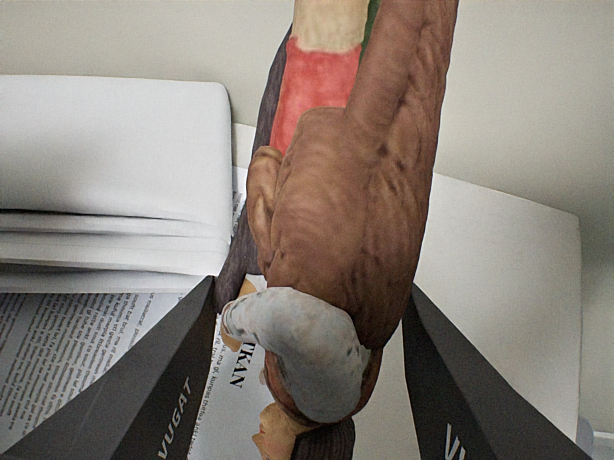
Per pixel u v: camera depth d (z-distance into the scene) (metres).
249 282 0.108
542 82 0.210
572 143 0.236
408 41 0.066
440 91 0.076
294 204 0.075
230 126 0.259
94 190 0.196
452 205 0.259
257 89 0.273
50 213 0.204
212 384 0.201
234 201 0.251
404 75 0.068
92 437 0.058
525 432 0.062
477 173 0.283
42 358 0.199
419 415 0.091
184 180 0.218
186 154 0.229
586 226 0.291
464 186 0.267
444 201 0.260
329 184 0.073
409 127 0.071
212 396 0.198
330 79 0.075
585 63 0.191
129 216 0.211
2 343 0.200
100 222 0.198
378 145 0.072
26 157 0.196
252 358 0.209
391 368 0.210
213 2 0.225
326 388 0.075
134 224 0.201
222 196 0.222
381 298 0.080
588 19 0.172
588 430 0.505
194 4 0.228
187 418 0.087
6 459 0.051
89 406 0.064
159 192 0.206
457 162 0.280
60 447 0.056
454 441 0.073
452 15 0.070
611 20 0.167
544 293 0.234
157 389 0.071
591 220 0.285
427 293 0.231
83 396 0.066
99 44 0.269
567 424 0.197
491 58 0.209
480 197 0.263
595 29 0.174
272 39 0.238
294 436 0.103
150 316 0.215
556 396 0.205
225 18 0.232
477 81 0.224
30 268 0.199
